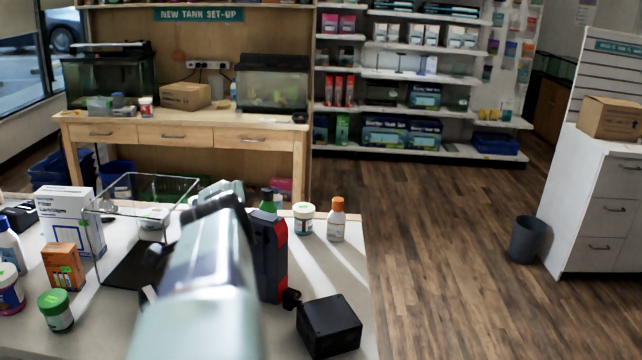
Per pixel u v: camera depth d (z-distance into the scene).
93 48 2.517
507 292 2.297
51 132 4.133
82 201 0.900
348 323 0.750
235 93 2.484
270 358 0.743
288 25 2.471
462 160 3.989
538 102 5.035
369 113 3.953
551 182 2.527
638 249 2.247
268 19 2.458
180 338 0.186
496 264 2.547
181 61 2.585
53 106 4.129
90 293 0.863
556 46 5.232
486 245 2.745
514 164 3.985
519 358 1.847
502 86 4.015
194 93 2.268
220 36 2.511
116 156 2.859
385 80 4.045
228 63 2.554
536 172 3.978
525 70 3.796
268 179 2.937
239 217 0.457
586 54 2.201
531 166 4.120
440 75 3.855
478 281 2.387
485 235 2.862
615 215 2.149
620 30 3.894
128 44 2.211
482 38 3.819
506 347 1.913
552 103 4.644
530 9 3.667
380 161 4.024
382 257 2.582
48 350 0.706
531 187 3.643
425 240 2.778
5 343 0.705
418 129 3.869
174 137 2.188
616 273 2.409
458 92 4.066
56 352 0.705
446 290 2.307
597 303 2.200
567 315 2.115
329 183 3.523
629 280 2.395
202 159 2.886
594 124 2.116
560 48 5.131
